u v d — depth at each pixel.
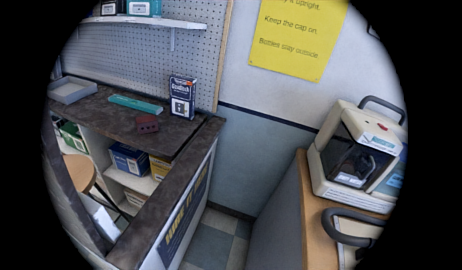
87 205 0.261
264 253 0.772
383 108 0.582
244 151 0.922
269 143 0.844
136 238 0.337
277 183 0.983
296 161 0.761
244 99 0.753
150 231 0.356
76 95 0.730
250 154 0.921
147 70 0.794
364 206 0.515
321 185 0.527
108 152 0.922
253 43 0.610
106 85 0.958
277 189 0.960
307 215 0.499
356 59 0.530
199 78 0.740
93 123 0.626
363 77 0.553
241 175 1.037
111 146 0.876
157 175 0.899
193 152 0.593
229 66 0.691
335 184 0.514
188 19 0.611
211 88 0.750
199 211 1.114
